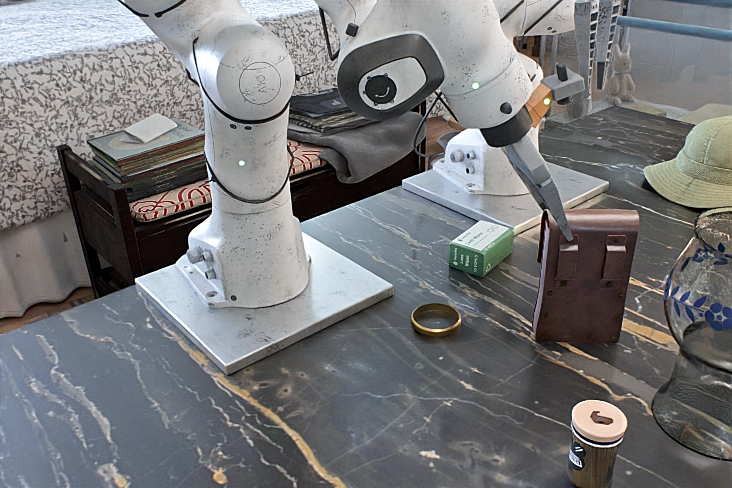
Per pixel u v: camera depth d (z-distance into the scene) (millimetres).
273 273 966
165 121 2026
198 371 881
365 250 1149
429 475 718
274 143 885
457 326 935
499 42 692
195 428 790
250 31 783
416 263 1105
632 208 1257
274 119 840
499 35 692
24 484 724
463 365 875
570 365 868
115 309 1014
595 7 724
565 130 1638
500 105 709
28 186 2092
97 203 1999
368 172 2207
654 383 833
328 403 820
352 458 742
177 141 1945
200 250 1009
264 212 926
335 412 806
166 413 813
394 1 665
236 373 875
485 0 670
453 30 664
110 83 2159
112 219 1901
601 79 799
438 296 1018
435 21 661
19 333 968
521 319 960
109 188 1760
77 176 1985
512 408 802
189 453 756
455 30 664
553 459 732
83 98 2125
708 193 1243
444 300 1008
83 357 914
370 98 702
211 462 743
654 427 768
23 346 940
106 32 2381
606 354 885
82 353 922
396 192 1352
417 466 729
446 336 930
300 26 2552
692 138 1275
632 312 966
